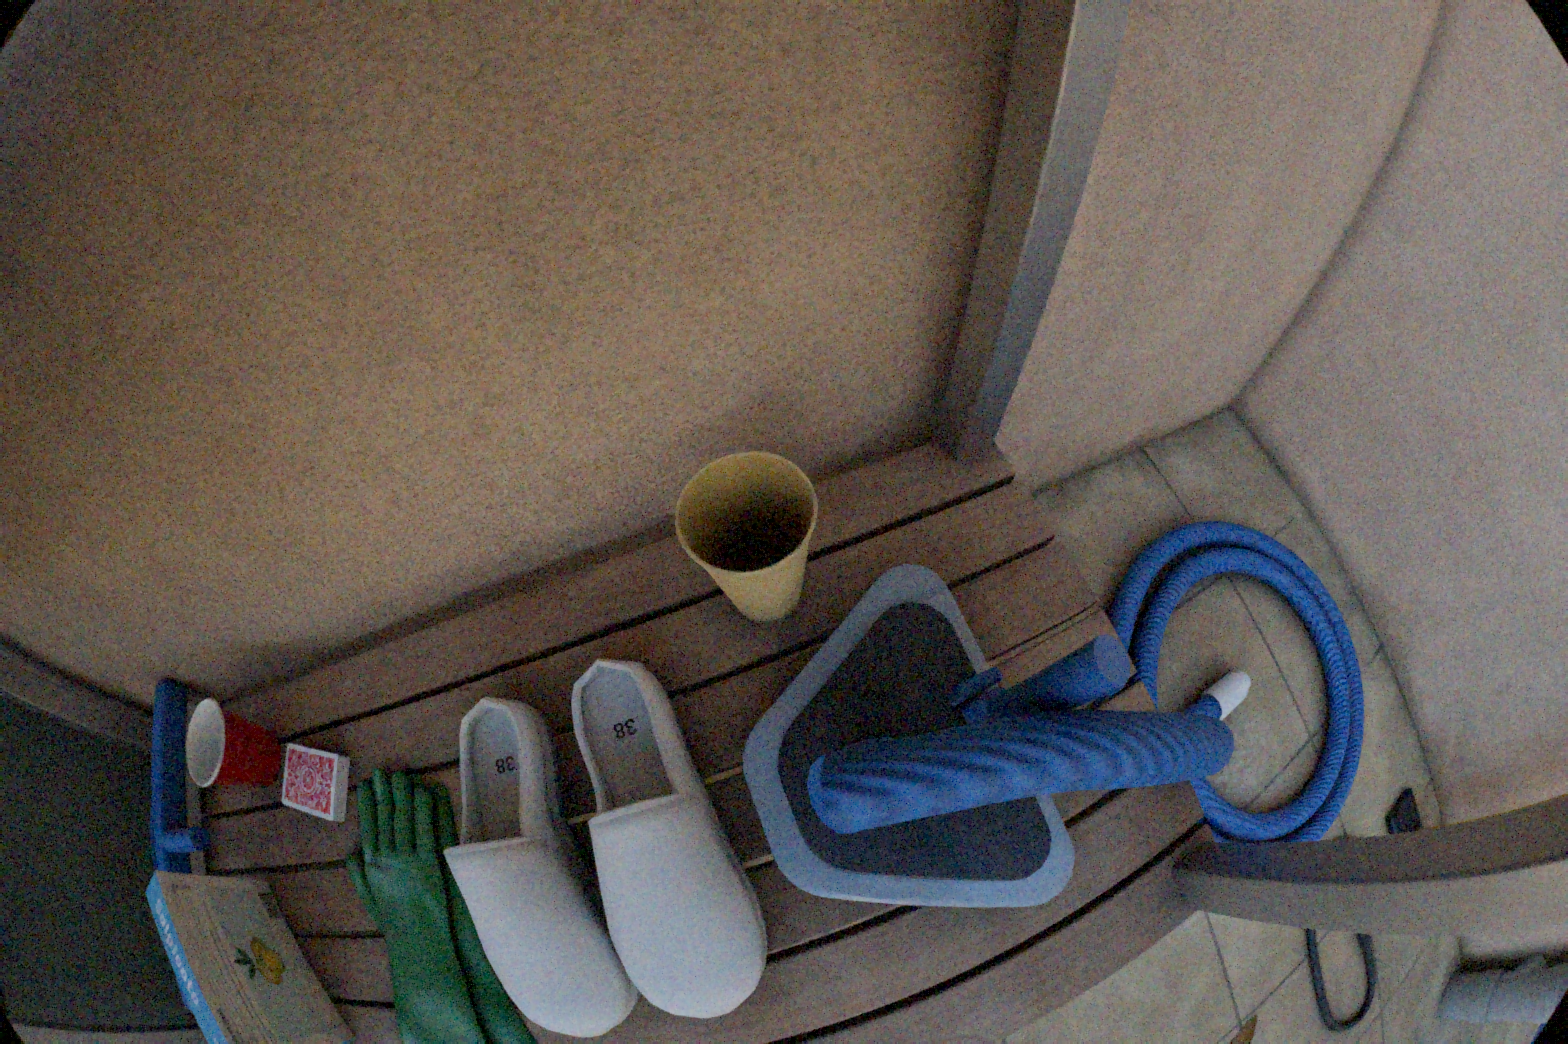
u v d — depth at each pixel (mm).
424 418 277
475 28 123
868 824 220
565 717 366
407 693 380
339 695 380
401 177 162
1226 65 198
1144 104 233
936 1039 232
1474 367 270
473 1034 226
